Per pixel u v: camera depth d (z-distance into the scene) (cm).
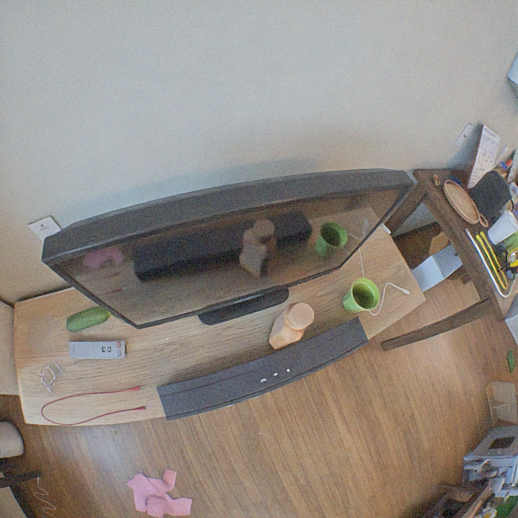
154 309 39.6
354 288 61.2
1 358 33.2
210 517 51.4
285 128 39.8
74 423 34.3
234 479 65.4
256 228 28.2
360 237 45.3
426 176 64.6
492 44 18.6
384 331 109.8
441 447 70.1
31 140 20.6
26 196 27.2
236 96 31.0
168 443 70.8
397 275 69.8
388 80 33.7
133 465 60.8
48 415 32.6
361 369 98.1
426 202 67.9
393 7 18.3
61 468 45.9
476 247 50.5
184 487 59.6
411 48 26.3
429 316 117.1
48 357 41.4
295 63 28.1
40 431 53.5
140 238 21.4
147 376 45.9
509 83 31.0
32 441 47.5
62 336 45.6
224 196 24.0
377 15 20.3
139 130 29.8
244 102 32.4
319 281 65.2
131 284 28.8
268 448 75.4
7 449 29.0
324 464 71.5
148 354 48.7
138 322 43.0
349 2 18.4
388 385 93.9
